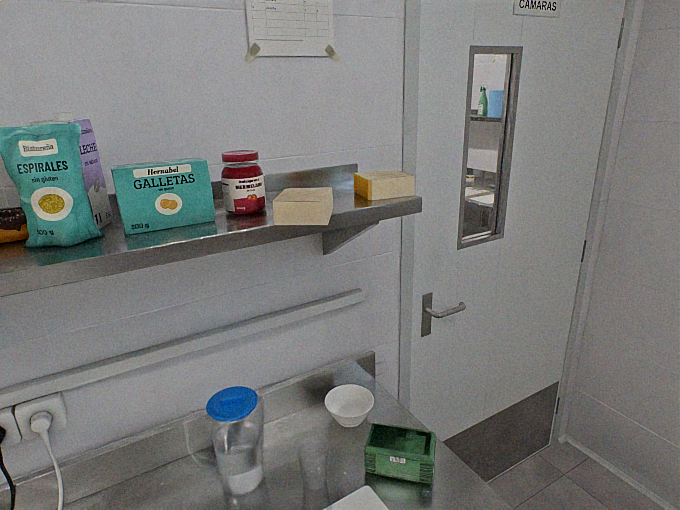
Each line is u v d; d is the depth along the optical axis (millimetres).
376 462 1025
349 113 1137
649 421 1898
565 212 1735
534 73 1430
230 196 857
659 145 1656
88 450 1047
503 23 1307
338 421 1184
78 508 987
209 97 957
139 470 1064
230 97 979
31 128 684
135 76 877
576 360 2126
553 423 2193
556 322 1936
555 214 1706
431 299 1485
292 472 1061
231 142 1008
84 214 729
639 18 1620
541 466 2124
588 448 2189
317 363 1323
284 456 1108
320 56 1055
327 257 1231
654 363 1831
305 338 1273
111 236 769
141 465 1063
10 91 788
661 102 1622
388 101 1186
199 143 974
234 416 930
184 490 1023
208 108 962
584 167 1713
